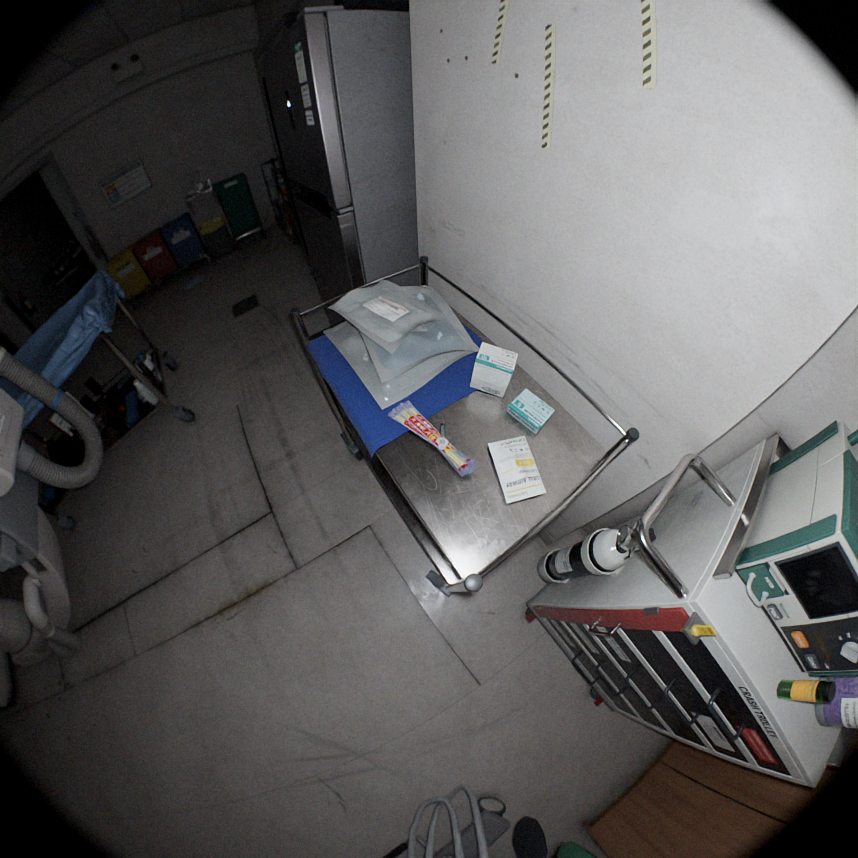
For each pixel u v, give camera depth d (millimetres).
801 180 117
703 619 274
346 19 326
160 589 1099
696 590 299
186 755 650
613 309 492
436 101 497
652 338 447
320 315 2150
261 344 2010
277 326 2110
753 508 309
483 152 512
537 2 188
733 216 223
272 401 1725
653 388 493
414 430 628
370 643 1058
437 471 590
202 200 2533
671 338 412
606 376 589
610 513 1061
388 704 917
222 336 2099
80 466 751
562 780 673
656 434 531
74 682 668
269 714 851
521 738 812
